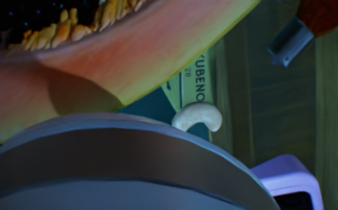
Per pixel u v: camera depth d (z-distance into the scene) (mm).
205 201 64
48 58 169
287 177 261
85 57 171
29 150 78
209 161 80
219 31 179
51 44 172
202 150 84
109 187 62
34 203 59
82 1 178
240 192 74
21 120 175
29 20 171
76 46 170
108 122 86
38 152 76
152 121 133
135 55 175
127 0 177
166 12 172
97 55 172
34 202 60
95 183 63
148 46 175
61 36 173
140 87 180
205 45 179
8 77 168
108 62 174
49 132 84
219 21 177
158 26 173
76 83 174
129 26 171
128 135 80
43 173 68
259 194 80
